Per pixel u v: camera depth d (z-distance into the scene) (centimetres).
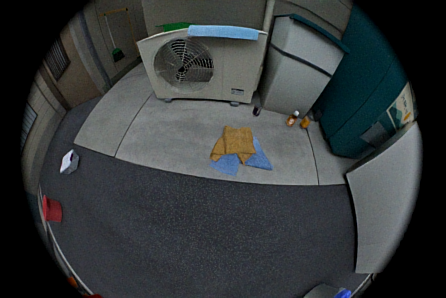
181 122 72.1
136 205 46.4
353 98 34.8
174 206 48.6
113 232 35.5
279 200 51.3
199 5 32.5
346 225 37.6
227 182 55.5
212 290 27.2
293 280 26.4
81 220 30.0
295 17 18.1
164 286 25.0
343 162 62.4
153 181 53.5
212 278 31.5
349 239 30.5
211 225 45.6
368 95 21.3
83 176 47.3
